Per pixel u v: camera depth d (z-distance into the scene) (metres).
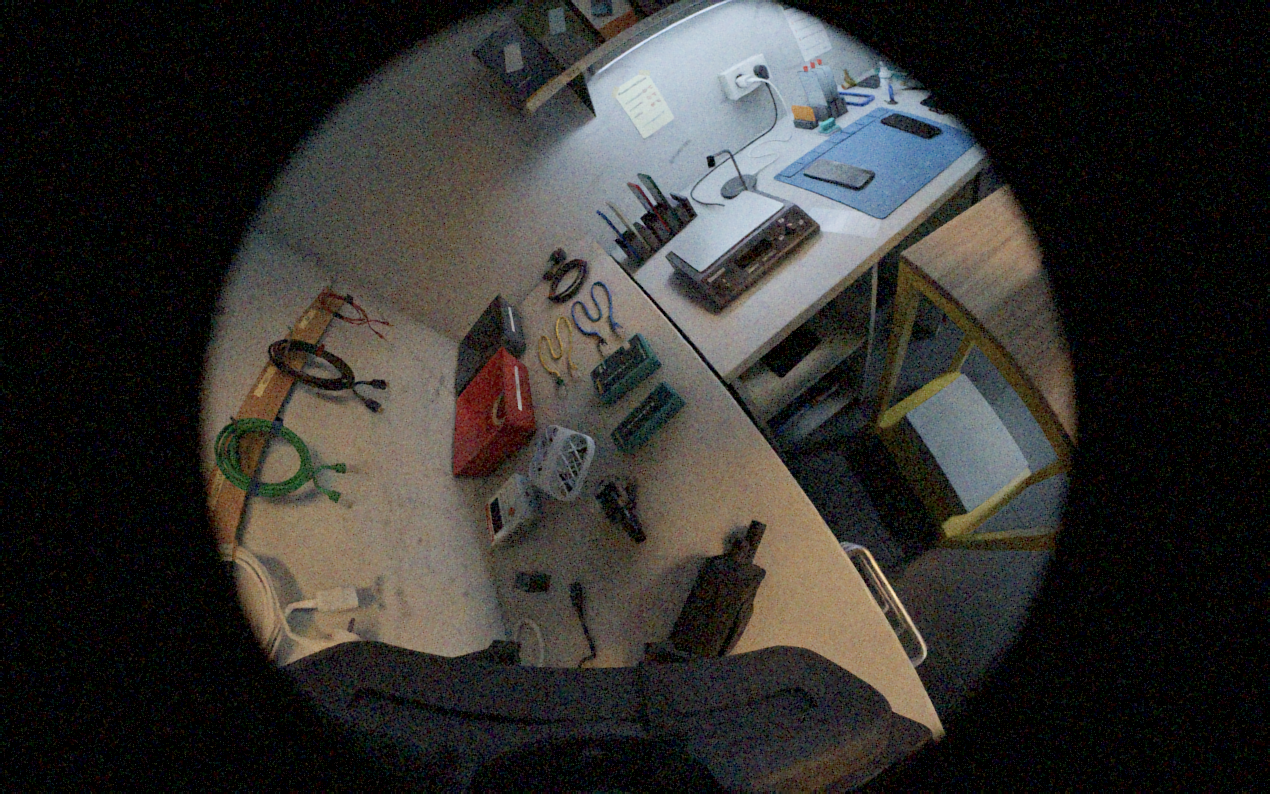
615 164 0.646
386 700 0.054
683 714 0.071
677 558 0.317
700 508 0.323
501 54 0.317
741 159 0.660
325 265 0.507
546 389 0.576
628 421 0.390
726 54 0.468
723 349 0.495
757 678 0.087
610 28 0.331
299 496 0.285
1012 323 0.204
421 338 0.717
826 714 0.057
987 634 0.478
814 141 0.534
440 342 0.778
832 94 0.477
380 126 0.363
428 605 0.360
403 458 0.483
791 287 0.457
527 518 0.446
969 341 0.575
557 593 0.392
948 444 0.610
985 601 0.528
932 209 0.346
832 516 0.940
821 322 0.762
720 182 0.670
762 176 0.590
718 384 0.364
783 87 0.558
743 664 0.099
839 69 0.507
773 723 0.059
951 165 0.312
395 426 0.506
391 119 0.364
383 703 0.052
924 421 0.668
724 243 0.510
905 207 0.364
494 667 0.089
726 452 0.328
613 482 0.374
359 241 0.519
